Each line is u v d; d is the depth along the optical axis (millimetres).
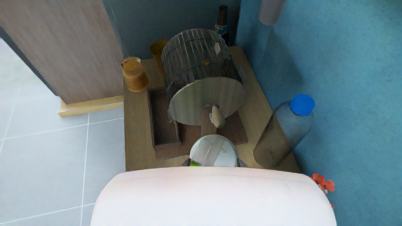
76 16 1184
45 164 1461
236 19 819
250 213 52
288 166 566
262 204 52
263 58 683
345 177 424
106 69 1499
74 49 1333
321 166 492
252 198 53
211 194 54
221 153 294
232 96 477
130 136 617
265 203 52
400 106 296
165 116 636
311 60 460
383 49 305
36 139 1563
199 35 506
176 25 787
